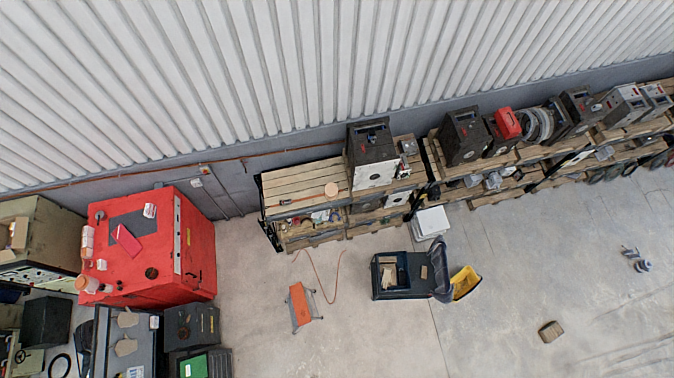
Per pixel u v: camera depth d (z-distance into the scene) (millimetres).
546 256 4910
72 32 2082
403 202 4432
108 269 3408
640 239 5000
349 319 4593
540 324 4556
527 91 3938
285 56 2652
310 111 3349
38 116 2598
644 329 4525
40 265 3307
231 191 4404
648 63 4028
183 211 3913
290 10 2305
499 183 4474
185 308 3803
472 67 3339
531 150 3802
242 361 4403
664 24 3467
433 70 3237
